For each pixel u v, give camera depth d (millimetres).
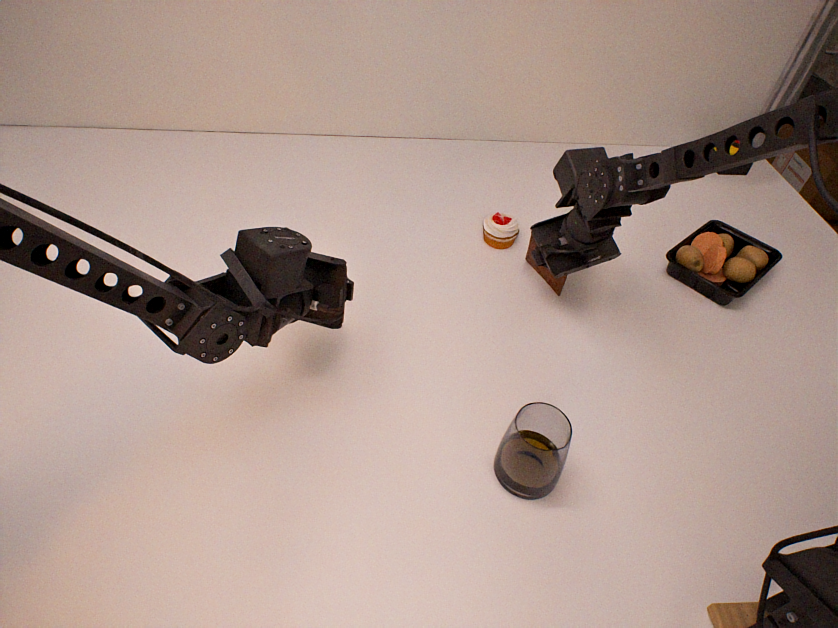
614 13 1076
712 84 1189
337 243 962
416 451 681
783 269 985
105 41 1069
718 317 886
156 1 1024
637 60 1144
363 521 615
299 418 705
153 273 880
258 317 573
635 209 1093
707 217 1089
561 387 766
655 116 1236
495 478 662
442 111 1204
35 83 1121
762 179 1208
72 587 550
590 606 566
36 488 619
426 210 1048
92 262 413
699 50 1135
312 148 1187
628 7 1069
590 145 1271
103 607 539
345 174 1121
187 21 1051
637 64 1150
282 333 806
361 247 958
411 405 729
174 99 1158
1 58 1083
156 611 539
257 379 744
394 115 1206
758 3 1075
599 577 587
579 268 817
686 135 1274
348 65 1124
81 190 1028
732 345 843
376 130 1229
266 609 546
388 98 1178
